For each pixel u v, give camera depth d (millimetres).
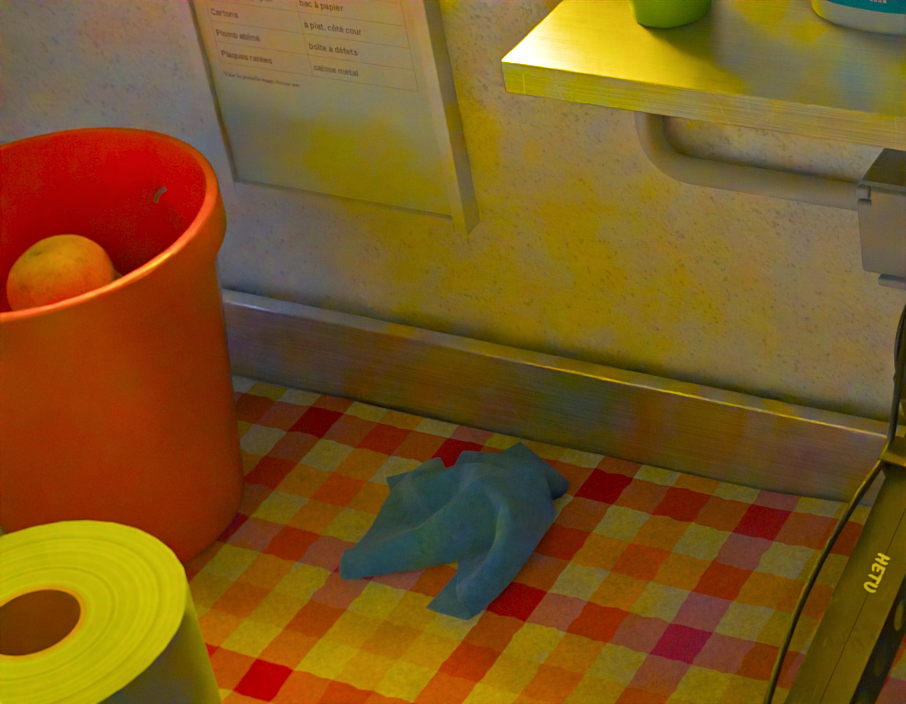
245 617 1743
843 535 1734
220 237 1719
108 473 1718
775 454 1770
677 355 1809
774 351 1761
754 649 1646
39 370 1649
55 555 1485
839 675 1170
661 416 1805
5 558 1488
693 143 1690
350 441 1912
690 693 1619
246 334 1981
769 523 1761
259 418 1955
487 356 1859
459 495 1751
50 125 2006
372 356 1922
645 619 1689
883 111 1301
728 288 1749
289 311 1945
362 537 1807
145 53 1904
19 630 1466
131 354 1672
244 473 1894
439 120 1765
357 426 1928
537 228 1806
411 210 1834
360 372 1940
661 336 1807
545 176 1774
